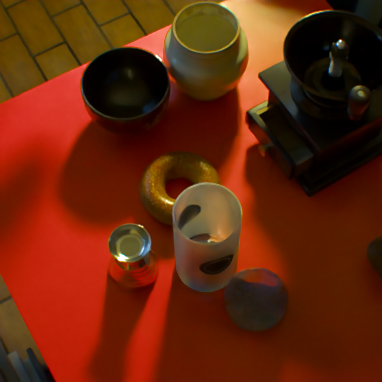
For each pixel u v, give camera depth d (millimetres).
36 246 1042
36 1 2349
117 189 1079
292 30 983
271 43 1188
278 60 1174
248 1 1225
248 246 1041
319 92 1010
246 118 1129
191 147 1108
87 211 1065
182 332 989
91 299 1009
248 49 1183
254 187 1079
